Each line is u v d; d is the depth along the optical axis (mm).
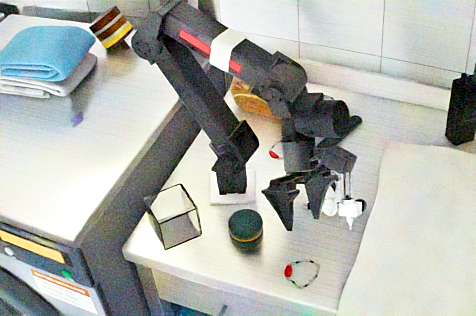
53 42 1410
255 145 1231
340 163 1043
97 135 1316
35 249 1192
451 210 1223
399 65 1450
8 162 1275
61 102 1412
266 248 1197
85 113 1375
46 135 1330
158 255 1202
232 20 1554
